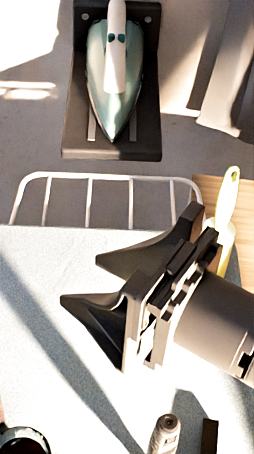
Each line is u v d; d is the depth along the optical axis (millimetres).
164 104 1354
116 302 408
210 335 413
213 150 1451
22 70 1292
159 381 762
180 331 424
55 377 760
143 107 1110
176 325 424
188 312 419
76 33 1194
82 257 884
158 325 417
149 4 1158
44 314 819
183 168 1495
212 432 699
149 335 805
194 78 1302
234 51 1143
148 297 396
